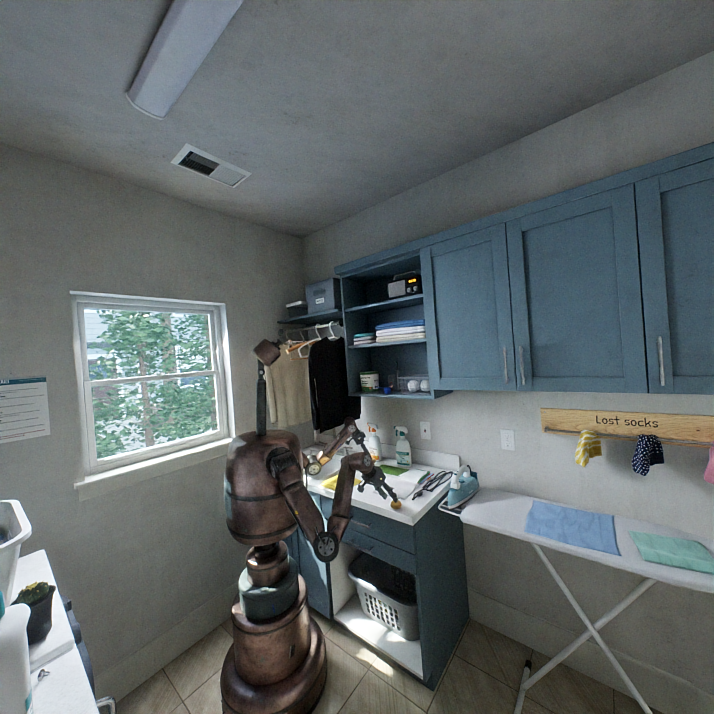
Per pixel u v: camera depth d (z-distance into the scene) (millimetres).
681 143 1225
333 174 1773
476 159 1724
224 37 985
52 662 744
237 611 1478
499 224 1365
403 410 2112
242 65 1082
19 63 1018
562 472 1539
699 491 1242
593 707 1374
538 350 1300
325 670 1550
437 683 1520
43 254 1436
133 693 1579
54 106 1190
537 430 1600
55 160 1486
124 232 1687
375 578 2010
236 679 1418
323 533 1189
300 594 1555
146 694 1569
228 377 2139
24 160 1404
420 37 1031
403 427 2014
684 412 1258
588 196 1166
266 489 1383
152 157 1518
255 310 2301
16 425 1339
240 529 1385
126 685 1575
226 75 1115
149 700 1540
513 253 1335
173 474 1810
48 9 875
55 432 1434
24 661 562
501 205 1655
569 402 1505
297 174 1747
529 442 1627
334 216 2310
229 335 2130
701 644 1260
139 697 1558
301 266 2682
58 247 1477
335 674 1599
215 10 856
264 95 1211
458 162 1747
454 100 1305
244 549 2129
